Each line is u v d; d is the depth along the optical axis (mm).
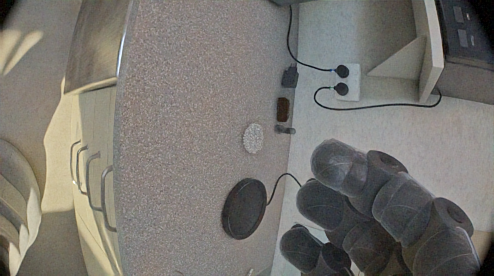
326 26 743
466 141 463
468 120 456
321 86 773
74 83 684
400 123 609
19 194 635
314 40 777
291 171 854
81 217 814
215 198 584
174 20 418
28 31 682
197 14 458
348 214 74
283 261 874
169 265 487
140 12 357
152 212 443
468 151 458
